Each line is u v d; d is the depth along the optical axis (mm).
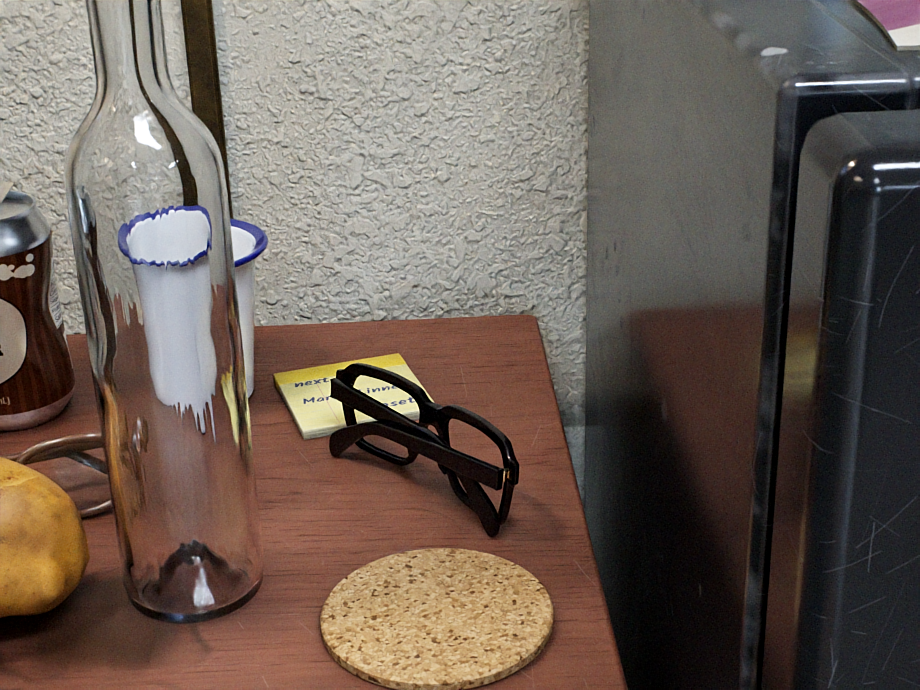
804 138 425
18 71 877
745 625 501
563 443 767
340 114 899
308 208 923
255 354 880
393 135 906
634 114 687
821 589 418
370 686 583
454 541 681
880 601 418
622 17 711
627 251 729
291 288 946
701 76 530
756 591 492
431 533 688
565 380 985
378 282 947
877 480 401
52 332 791
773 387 460
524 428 783
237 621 626
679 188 582
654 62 627
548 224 937
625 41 705
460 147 912
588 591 640
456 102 900
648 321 674
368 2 871
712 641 557
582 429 1001
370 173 916
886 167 366
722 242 507
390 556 659
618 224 756
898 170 366
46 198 911
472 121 905
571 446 1006
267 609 634
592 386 899
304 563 667
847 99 421
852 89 420
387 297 952
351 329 911
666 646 665
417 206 927
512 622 610
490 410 804
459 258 943
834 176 375
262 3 868
